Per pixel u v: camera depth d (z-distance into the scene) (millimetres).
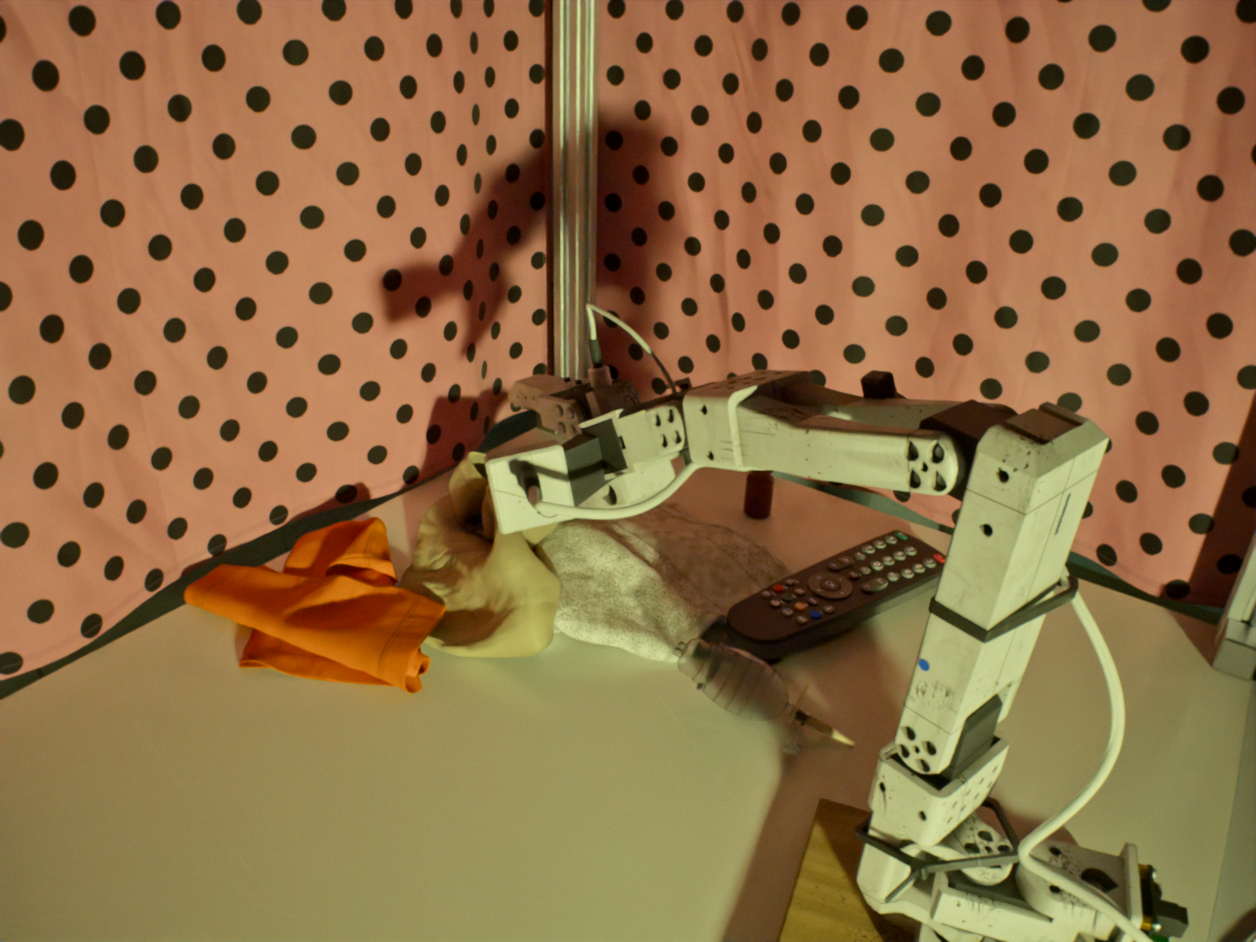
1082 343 658
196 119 574
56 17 477
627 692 575
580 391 480
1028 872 355
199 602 630
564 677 586
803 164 722
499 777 508
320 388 719
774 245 767
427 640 600
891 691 579
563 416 485
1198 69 550
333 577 645
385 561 660
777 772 516
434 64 685
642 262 873
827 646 619
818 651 614
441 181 729
